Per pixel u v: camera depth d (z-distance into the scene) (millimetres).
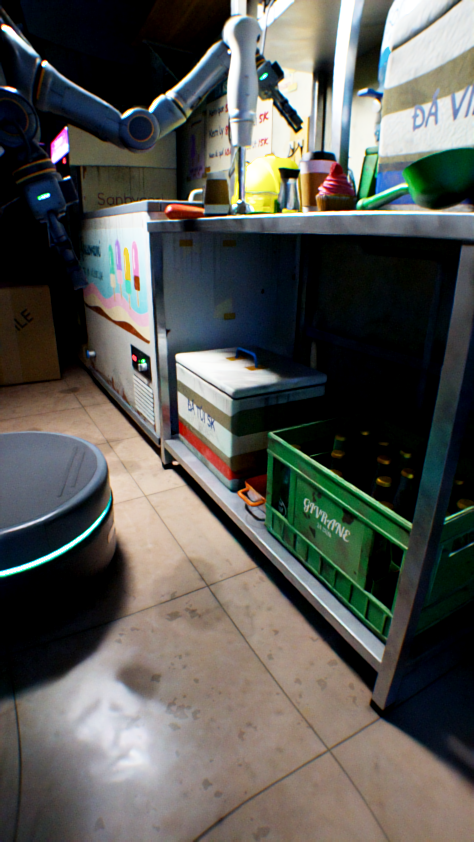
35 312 2361
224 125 1931
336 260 1508
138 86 2519
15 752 700
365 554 779
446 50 557
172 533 1257
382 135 659
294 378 1204
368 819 627
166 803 638
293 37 1130
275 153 1674
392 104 630
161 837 607
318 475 855
